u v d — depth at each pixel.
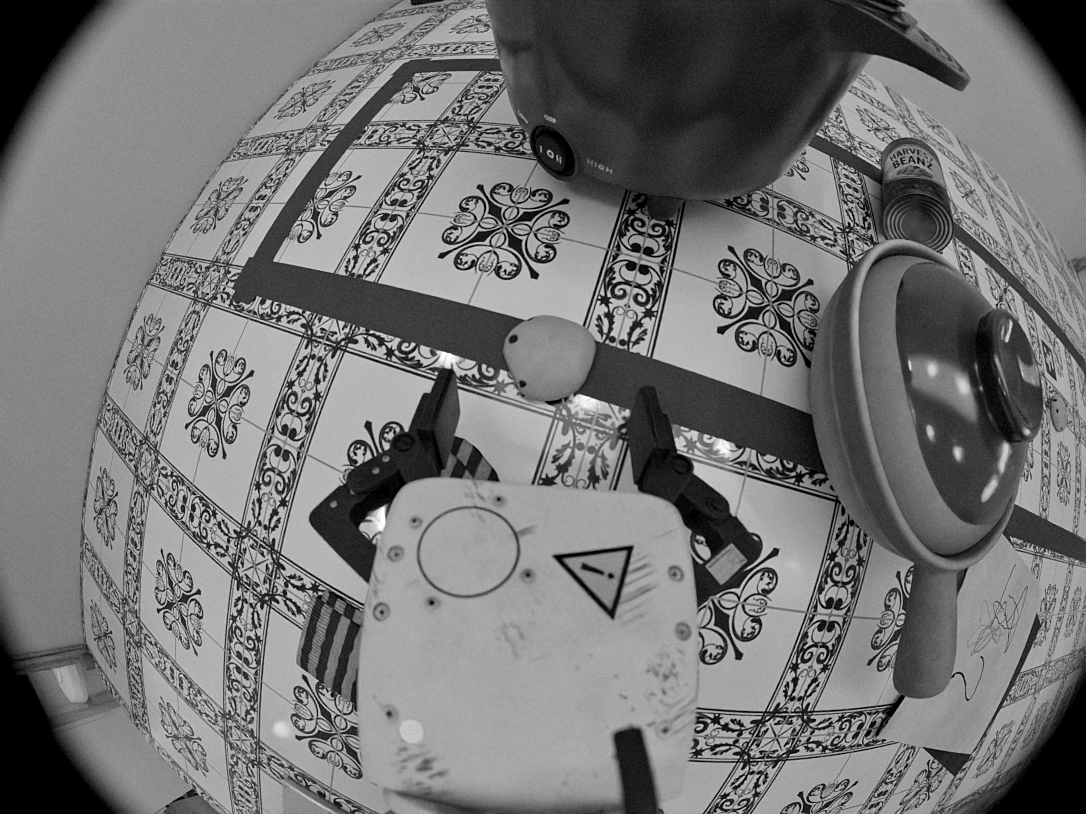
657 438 0.143
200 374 0.224
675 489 0.128
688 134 0.141
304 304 0.231
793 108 0.114
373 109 0.287
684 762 0.058
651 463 0.146
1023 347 0.085
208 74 0.206
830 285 0.218
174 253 0.266
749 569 0.179
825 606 0.169
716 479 0.192
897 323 0.121
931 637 0.097
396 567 0.091
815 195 0.239
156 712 0.144
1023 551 0.148
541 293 0.222
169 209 0.257
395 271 0.232
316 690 0.167
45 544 0.131
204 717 0.151
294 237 0.248
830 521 0.181
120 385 0.231
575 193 0.241
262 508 0.197
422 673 0.070
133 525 0.194
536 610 0.084
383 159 0.263
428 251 0.234
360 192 0.254
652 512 0.113
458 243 0.234
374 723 0.059
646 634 0.082
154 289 0.256
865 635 0.159
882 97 0.298
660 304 0.218
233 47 0.212
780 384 0.203
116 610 0.171
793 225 0.231
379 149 0.267
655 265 0.224
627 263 0.225
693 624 0.086
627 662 0.076
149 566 0.185
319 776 0.146
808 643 0.164
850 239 0.228
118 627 0.166
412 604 0.083
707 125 0.133
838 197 0.239
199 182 0.283
